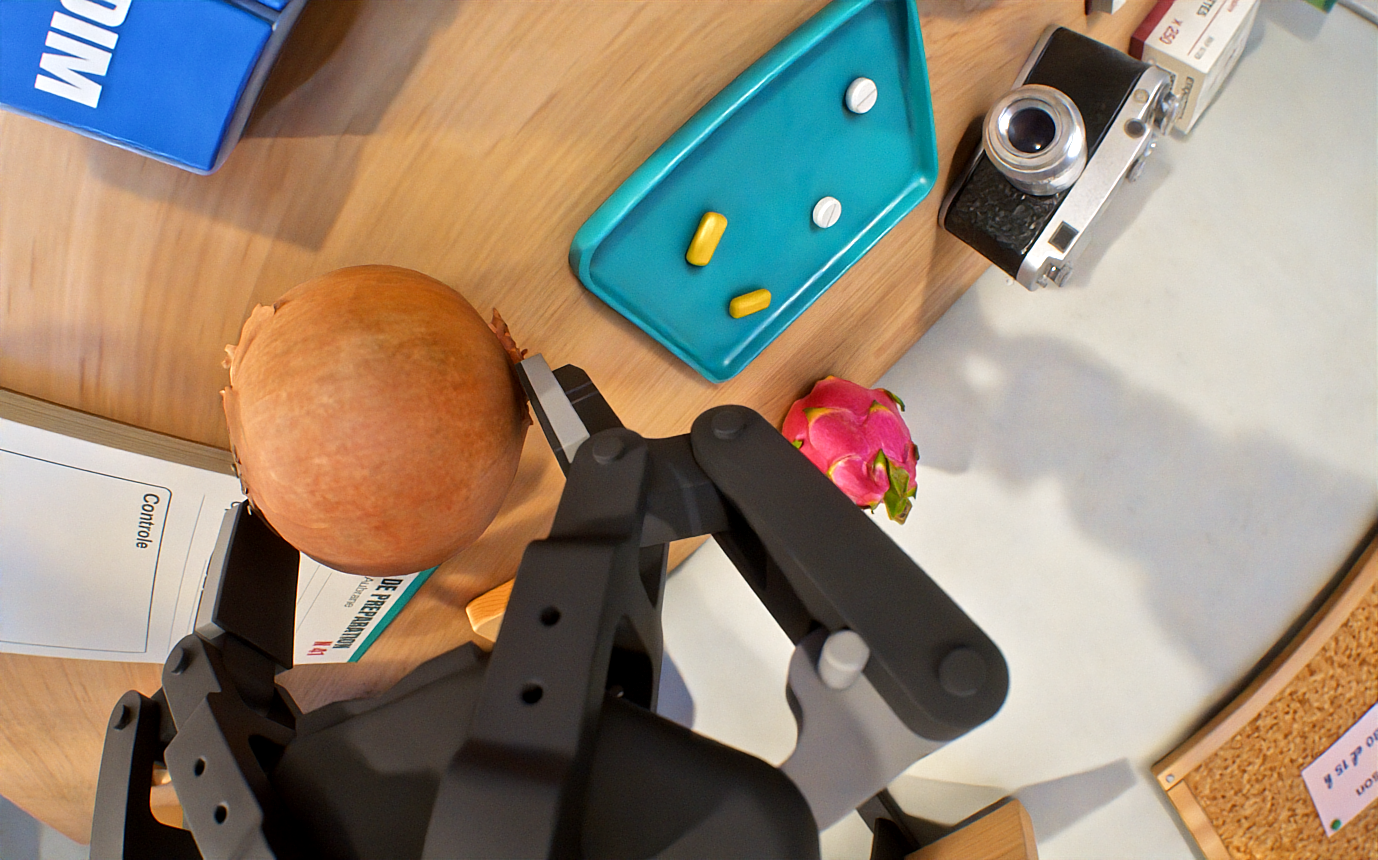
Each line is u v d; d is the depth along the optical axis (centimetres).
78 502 7.6
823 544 5.6
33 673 9.3
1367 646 10.1
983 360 31.6
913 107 14.9
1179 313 22.8
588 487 6.9
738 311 18.7
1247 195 18.9
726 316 19.7
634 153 12.2
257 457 6.5
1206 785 15.3
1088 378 26.8
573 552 5.5
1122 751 20.4
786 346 24.6
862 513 5.8
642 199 12.3
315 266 9.6
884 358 33.0
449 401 7.9
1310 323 16.0
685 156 11.8
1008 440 29.8
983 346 31.7
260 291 9.1
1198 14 13.2
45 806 14.1
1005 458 29.7
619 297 15.5
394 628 24.7
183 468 9.6
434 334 7.9
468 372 8.4
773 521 6.0
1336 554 13.5
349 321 7.0
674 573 43.6
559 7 8.1
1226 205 20.1
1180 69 15.6
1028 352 29.6
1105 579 24.1
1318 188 14.5
